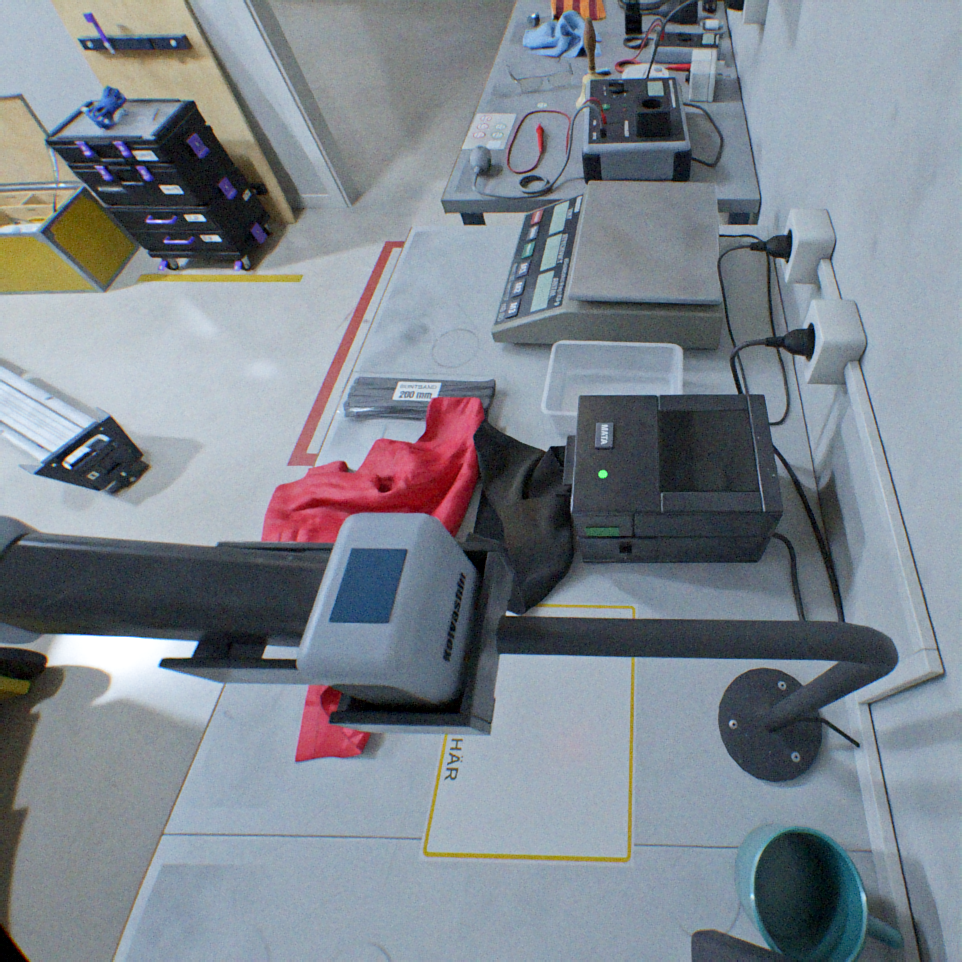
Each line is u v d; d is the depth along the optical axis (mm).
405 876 455
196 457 1773
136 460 1712
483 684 236
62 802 1251
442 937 434
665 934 433
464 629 238
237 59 2043
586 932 434
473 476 644
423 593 196
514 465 676
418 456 647
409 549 201
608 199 820
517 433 705
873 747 477
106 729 1333
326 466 670
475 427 674
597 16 1457
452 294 855
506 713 522
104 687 1387
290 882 454
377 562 197
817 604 577
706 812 477
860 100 534
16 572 184
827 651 239
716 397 564
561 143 1106
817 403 664
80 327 2117
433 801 483
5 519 190
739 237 925
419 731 238
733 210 1009
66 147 1856
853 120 552
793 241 617
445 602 215
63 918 1135
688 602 581
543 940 432
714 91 1223
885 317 475
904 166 441
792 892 441
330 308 2159
